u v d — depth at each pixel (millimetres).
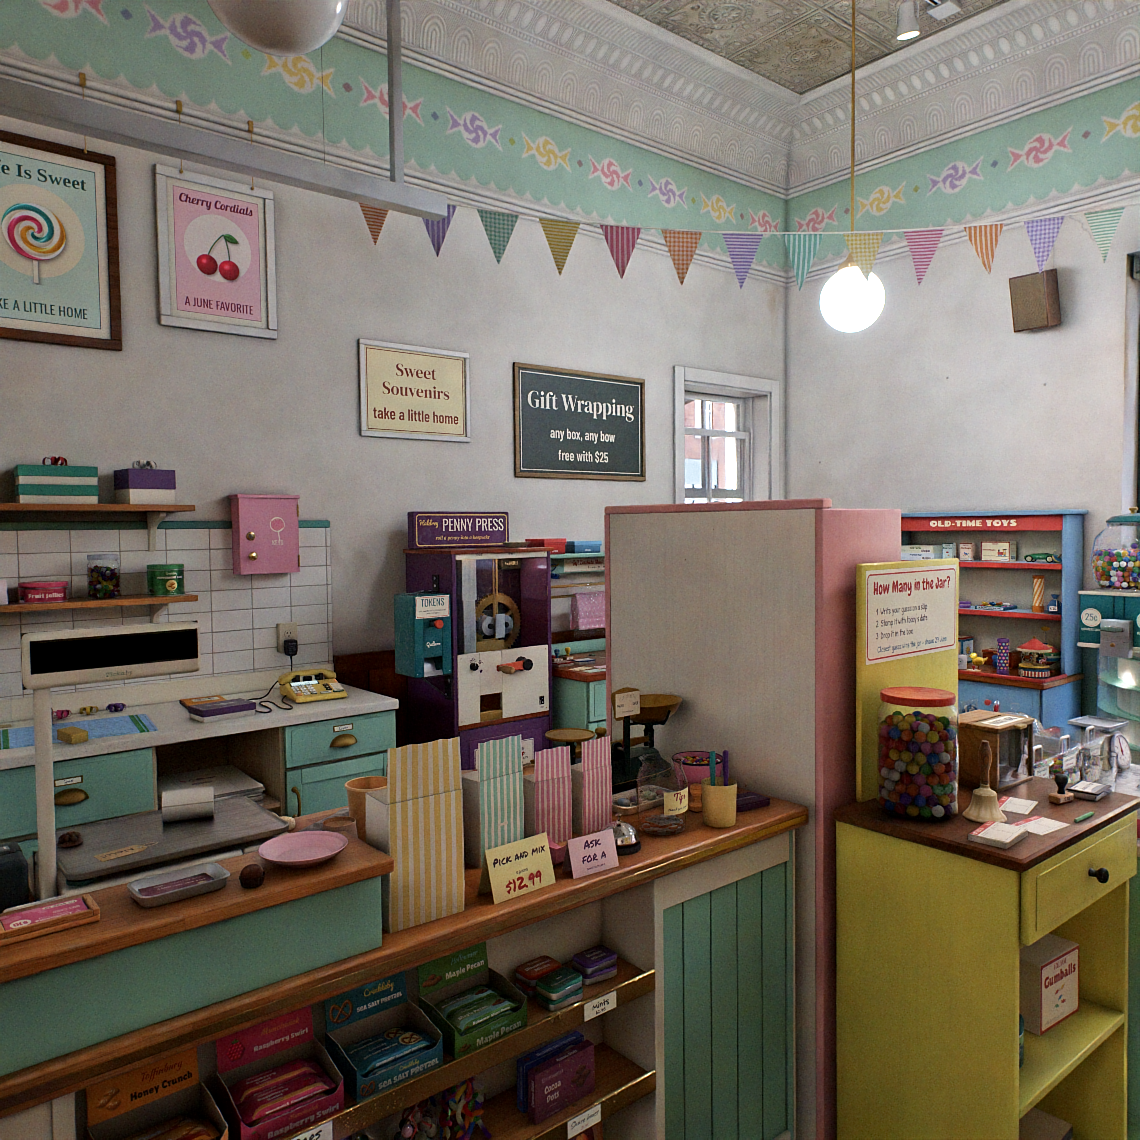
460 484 4139
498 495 4276
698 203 5099
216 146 2257
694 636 2221
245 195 3471
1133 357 4265
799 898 2009
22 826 2590
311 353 3668
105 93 3149
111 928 1085
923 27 4366
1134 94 4130
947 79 4664
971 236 3426
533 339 4383
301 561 3656
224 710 3008
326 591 3729
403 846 1370
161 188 3271
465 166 4112
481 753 1614
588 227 4557
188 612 3381
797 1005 2025
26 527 3037
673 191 4969
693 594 2219
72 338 3101
